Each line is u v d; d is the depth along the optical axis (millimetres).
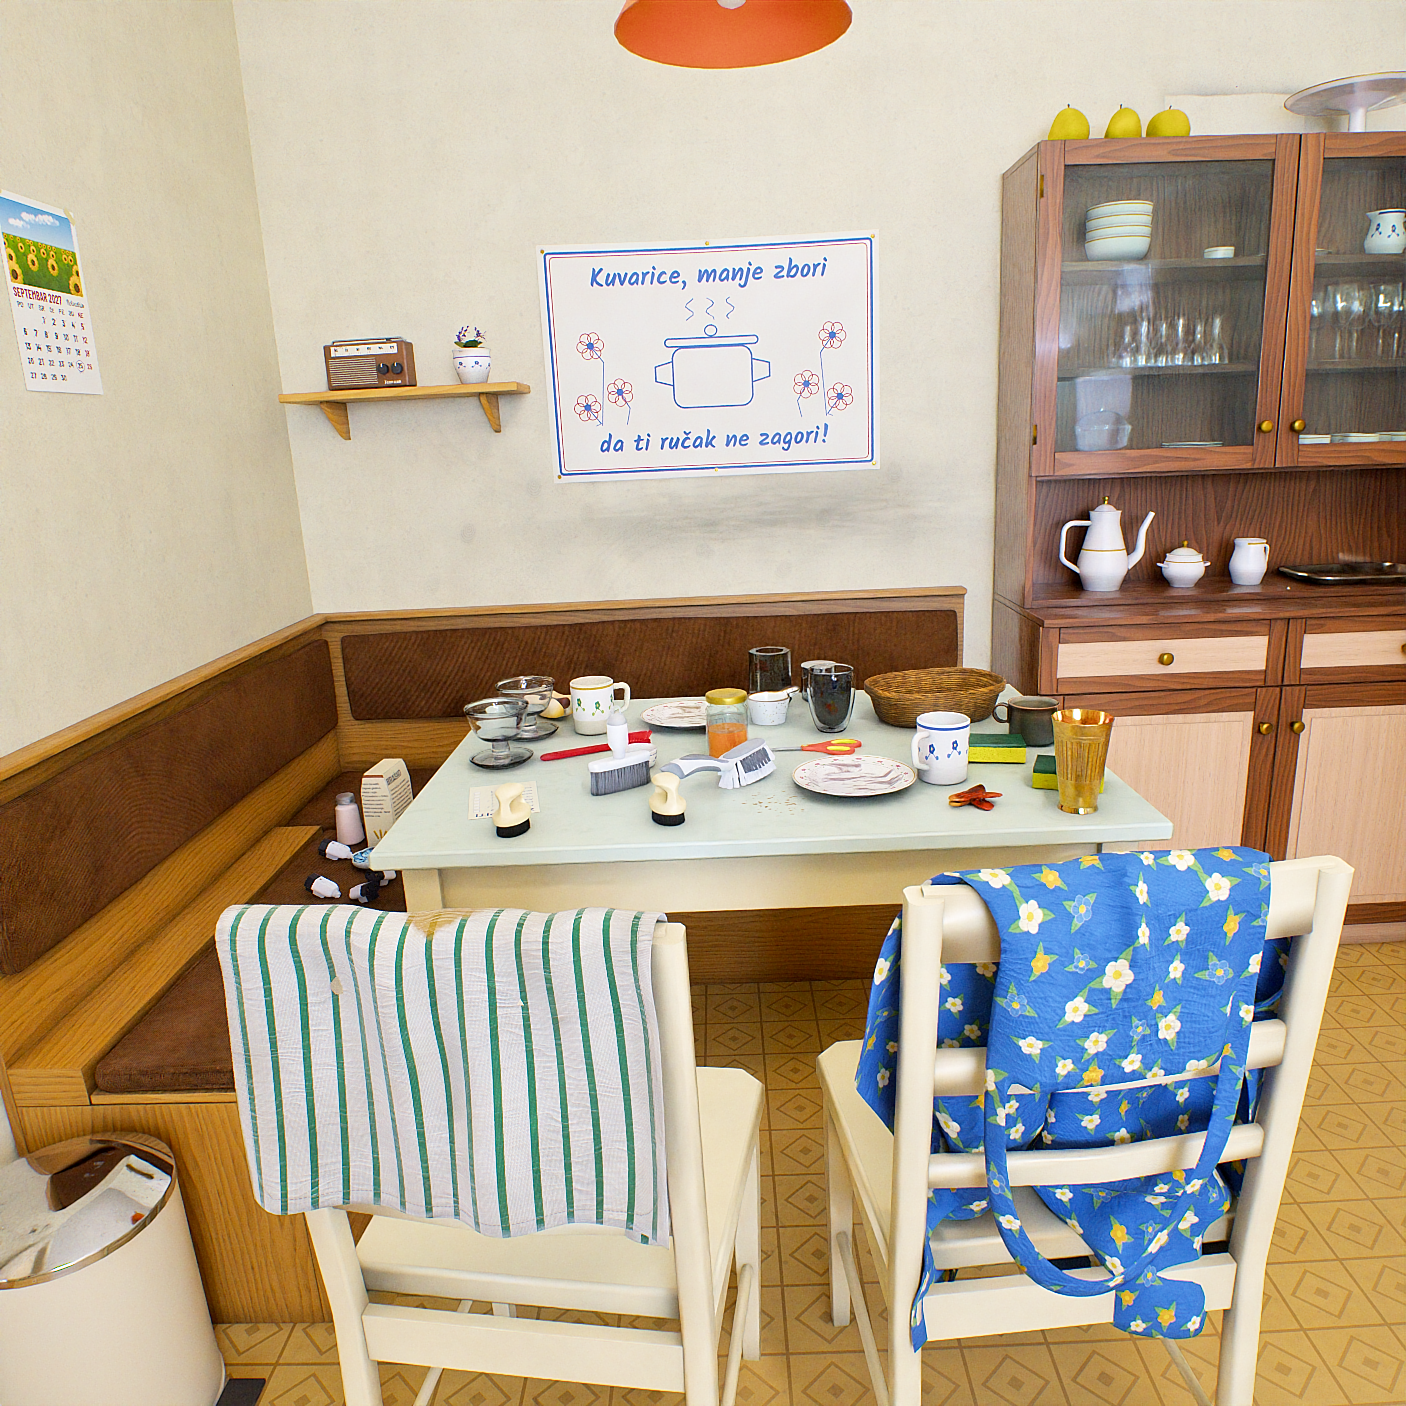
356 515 2599
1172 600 2360
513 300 2462
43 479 1596
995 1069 890
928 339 2481
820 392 2510
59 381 1641
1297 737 2303
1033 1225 1070
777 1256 1634
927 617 2605
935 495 2580
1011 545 2446
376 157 2379
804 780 1555
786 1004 2365
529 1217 884
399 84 2337
